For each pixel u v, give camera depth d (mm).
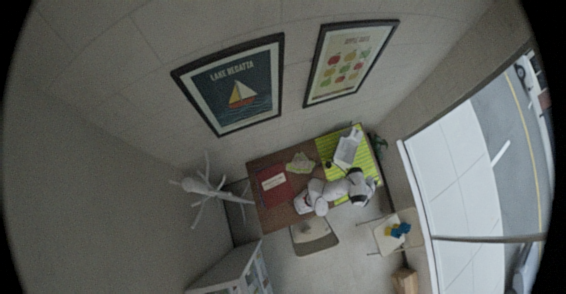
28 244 149
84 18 228
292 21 532
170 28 401
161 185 997
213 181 1991
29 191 191
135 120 649
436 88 1207
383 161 2334
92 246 398
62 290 216
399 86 1303
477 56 714
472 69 794
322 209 1263
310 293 2122
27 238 150
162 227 886
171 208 1044
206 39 486
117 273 471
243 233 2300
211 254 1444
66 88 329
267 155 1747
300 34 594
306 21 546
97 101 456
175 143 959
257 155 1699
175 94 636
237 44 546
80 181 415
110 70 399
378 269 2171
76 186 392
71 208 350
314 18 542
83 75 345
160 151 966
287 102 1013
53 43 200
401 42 765
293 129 1419
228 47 544
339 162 1596
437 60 1033
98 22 264
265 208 1638
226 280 908
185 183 703
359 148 1765
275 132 1350
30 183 198
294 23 542
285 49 642
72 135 401
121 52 376
